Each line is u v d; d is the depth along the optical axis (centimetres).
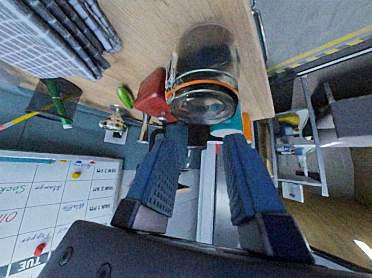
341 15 57.9
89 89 26.5
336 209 179.2
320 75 102.2
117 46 13.6
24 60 11.2
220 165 58.3
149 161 5.9
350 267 69.0
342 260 74.3
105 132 41.7
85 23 9.9
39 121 29.1
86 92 28.0
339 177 255.7
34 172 26.8
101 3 10.2
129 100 26.9
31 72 13.3
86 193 34.5
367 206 191.3
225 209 61.0
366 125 84.9
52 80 21.2
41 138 29.1
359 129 87.4
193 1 9.8
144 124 38.4
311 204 201.4
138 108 21.9
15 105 26.0
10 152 21.2
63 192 30.5
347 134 92.1
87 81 23.3
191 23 11.7
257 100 25.7
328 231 114.6
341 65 88.5
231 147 5.4
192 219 73.3
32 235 25.2
